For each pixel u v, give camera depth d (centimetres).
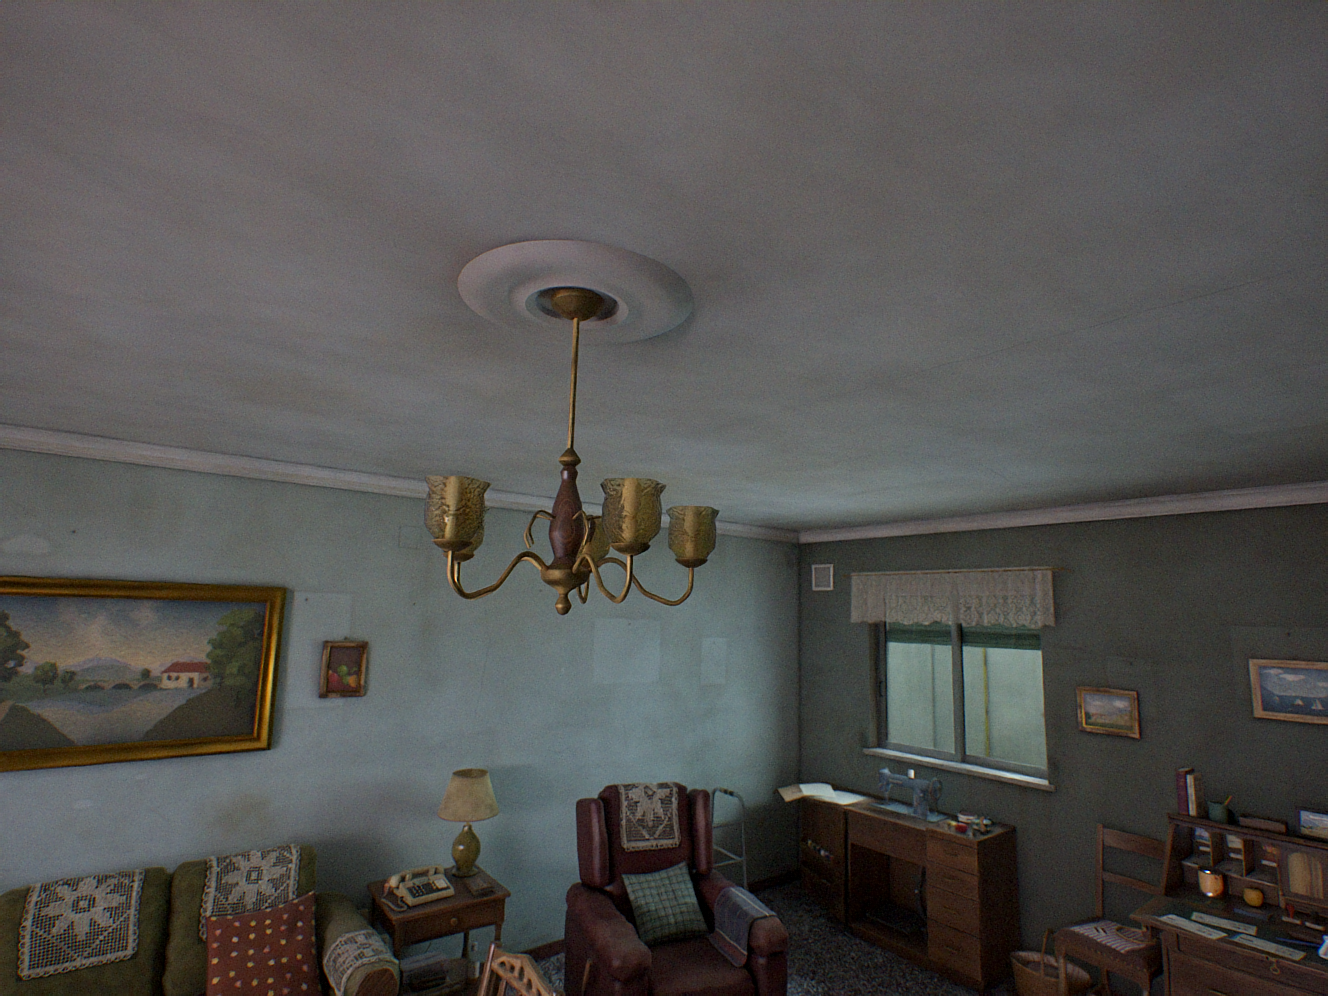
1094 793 373.8
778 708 527.2
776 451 283.4
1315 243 117.5
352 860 336.8
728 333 164.9
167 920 265.5
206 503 315.3
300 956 269.9
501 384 207.4
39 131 97.9
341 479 350.0
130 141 99.8
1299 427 227.0
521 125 94.9
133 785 288.5
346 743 340.9
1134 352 168.1
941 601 450.4
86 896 250.8
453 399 223.7
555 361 186.9
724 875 478.3
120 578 293.2
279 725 323.9
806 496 389.0
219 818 305.6
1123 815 362.0
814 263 130.5
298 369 198.1
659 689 461.0
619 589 449.8
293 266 136.7
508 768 391.0
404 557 368.0
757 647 520.2
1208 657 341.4
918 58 81.3
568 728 416.8
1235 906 295.5
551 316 155.3
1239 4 72.3
